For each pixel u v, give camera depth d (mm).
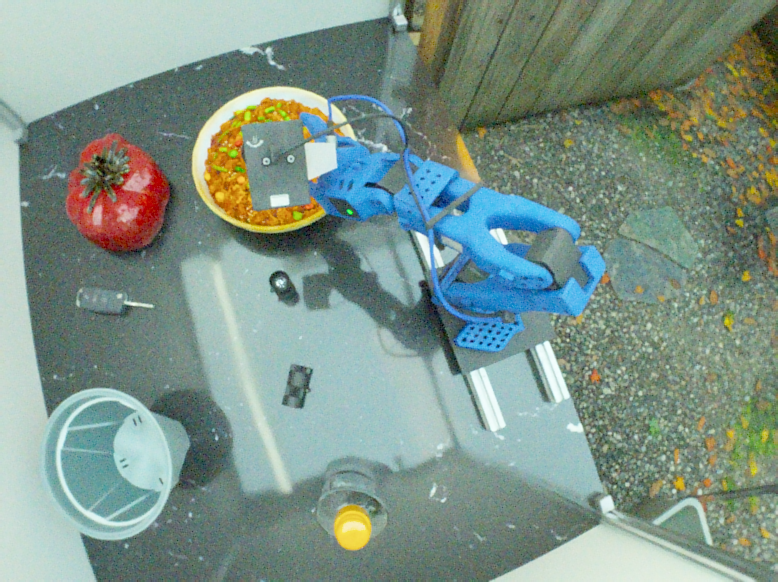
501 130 1529
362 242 546
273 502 462
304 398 494
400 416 499
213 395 484
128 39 500
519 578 440
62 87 519
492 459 496
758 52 1890
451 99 1213
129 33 491
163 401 476
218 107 575
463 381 516
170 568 429
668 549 354
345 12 607
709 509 1257
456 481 486
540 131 1546
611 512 474
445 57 1132
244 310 512
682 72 1484
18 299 465
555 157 1527
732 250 1524
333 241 543
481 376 499
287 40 615
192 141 559
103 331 488
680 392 1353
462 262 415
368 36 630
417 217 309
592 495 495
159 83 578
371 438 490
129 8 455
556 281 274
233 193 487
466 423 504
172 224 529
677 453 1291
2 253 452
